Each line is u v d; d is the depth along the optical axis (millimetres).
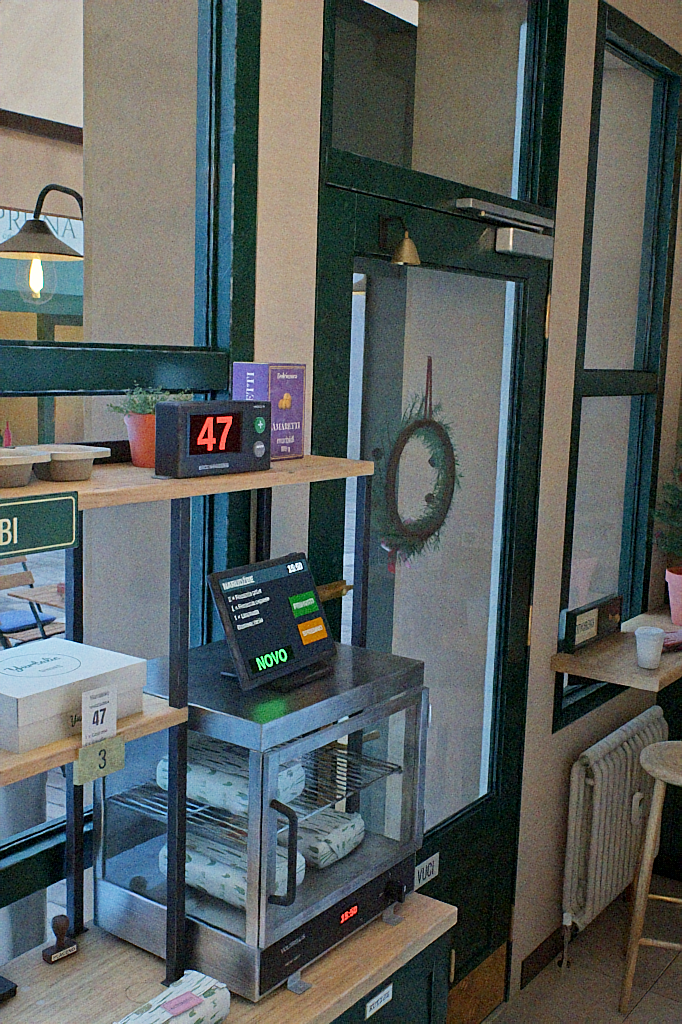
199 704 1568
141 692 1527
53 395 1665
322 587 2218
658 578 3833
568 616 3178
